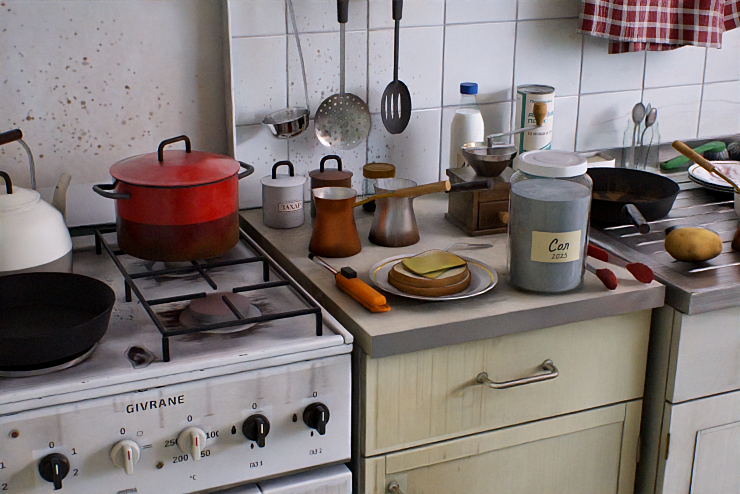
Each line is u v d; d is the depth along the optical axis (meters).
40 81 1.758
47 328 1.478
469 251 1.814
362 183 2.094
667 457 1.764
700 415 1.770
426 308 1.588
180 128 1.870
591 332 1.678
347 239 1.779
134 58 1.807
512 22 2.116
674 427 1.755
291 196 1.894
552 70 2.185
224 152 1.913
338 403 1.527
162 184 1.617
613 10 2.089
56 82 1.768
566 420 1.713
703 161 1.909
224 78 1.872
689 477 1.805
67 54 1.763
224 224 1.683
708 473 1.820
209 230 1.664
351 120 2.003
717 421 1.790
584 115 2.249
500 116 2.170
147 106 1.837
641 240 1.896
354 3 1.975
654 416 1.780
